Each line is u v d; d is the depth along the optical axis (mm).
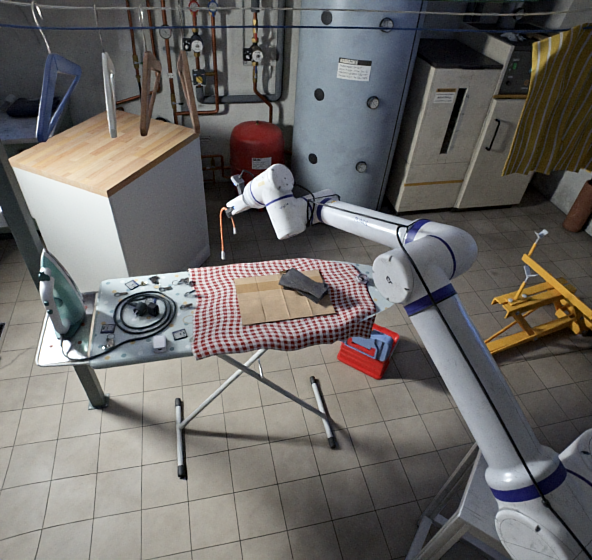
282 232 1406
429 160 3268
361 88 2695
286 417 2188
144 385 2282
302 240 3294
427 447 2107
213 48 3032
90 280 2508
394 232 1150
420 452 2086
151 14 2900
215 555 1714
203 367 2386
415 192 3446
